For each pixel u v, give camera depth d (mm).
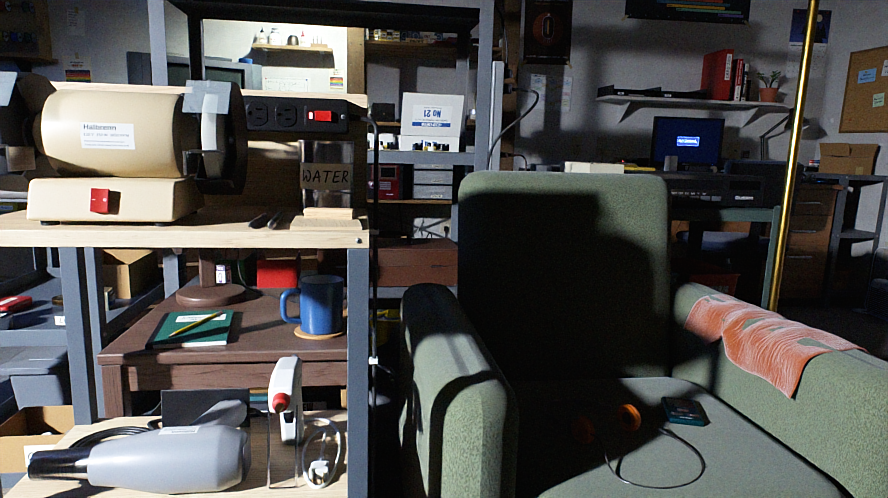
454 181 1839
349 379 680
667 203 1357
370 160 1454
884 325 3188
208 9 1649
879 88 3469
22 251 3054
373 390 947
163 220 644
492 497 777
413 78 3514
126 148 656
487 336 1296
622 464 916
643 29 3653
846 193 3381
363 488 708
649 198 1340
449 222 3703
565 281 1317
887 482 868
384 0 1389
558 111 3674
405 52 3240
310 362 1005
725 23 3718
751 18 3737
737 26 3734
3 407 1526
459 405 763
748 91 3679
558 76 3633
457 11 1569
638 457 939
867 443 875
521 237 1299
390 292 1586
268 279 1592
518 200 1296
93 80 3275
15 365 1438
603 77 3674
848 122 3688
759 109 3859
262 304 1254
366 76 3475
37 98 672
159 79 1351
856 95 3630
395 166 3090
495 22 3482
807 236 3397
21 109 663
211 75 2914
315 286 1029
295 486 747
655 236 1345
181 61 2817
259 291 1360
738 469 910
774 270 1423
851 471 895
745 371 1132
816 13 1310
